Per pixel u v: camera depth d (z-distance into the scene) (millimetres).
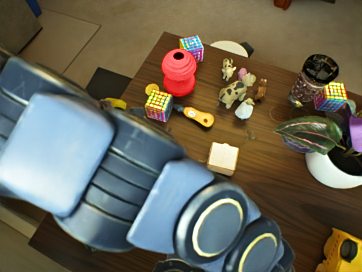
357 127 435
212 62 809
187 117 725
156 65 811
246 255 158
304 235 579
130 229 114
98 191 108
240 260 158
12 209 1377
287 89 756
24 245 1099
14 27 1859
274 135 692
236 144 684
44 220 612
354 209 600
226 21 2114
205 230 130
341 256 461
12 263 844
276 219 597
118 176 110
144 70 804
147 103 675
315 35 2019
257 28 2068
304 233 581
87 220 108
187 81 708
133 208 113
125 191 110
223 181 138
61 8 2265
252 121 712
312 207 606
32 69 105
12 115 103
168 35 868
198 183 128
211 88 765
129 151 109
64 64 1959
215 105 739
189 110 701
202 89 765
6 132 103
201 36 2046
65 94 110
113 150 113
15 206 1494
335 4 2179
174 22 2127
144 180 113
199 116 688
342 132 529
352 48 1950
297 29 2052
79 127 105
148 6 2228
